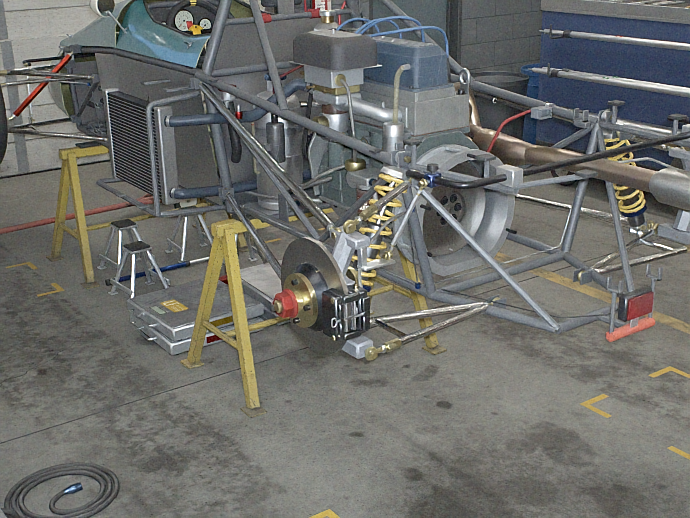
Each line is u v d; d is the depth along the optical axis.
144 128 3.126
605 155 2.166
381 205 2.120
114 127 3.334
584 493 2.644
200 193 3.113
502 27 8.108
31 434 3.002
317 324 2.031
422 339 3.590
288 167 3.090
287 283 2.064
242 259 4.441
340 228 2.102
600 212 2.942
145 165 3.183
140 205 3.135
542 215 4.968
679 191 2.303
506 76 5.926
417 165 2.211
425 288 2.419
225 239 3.086
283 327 3.717
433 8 7.804
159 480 2.745
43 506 2.640
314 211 2.182
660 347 3.489
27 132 4.004
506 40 8.172
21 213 5.182
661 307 3.827
